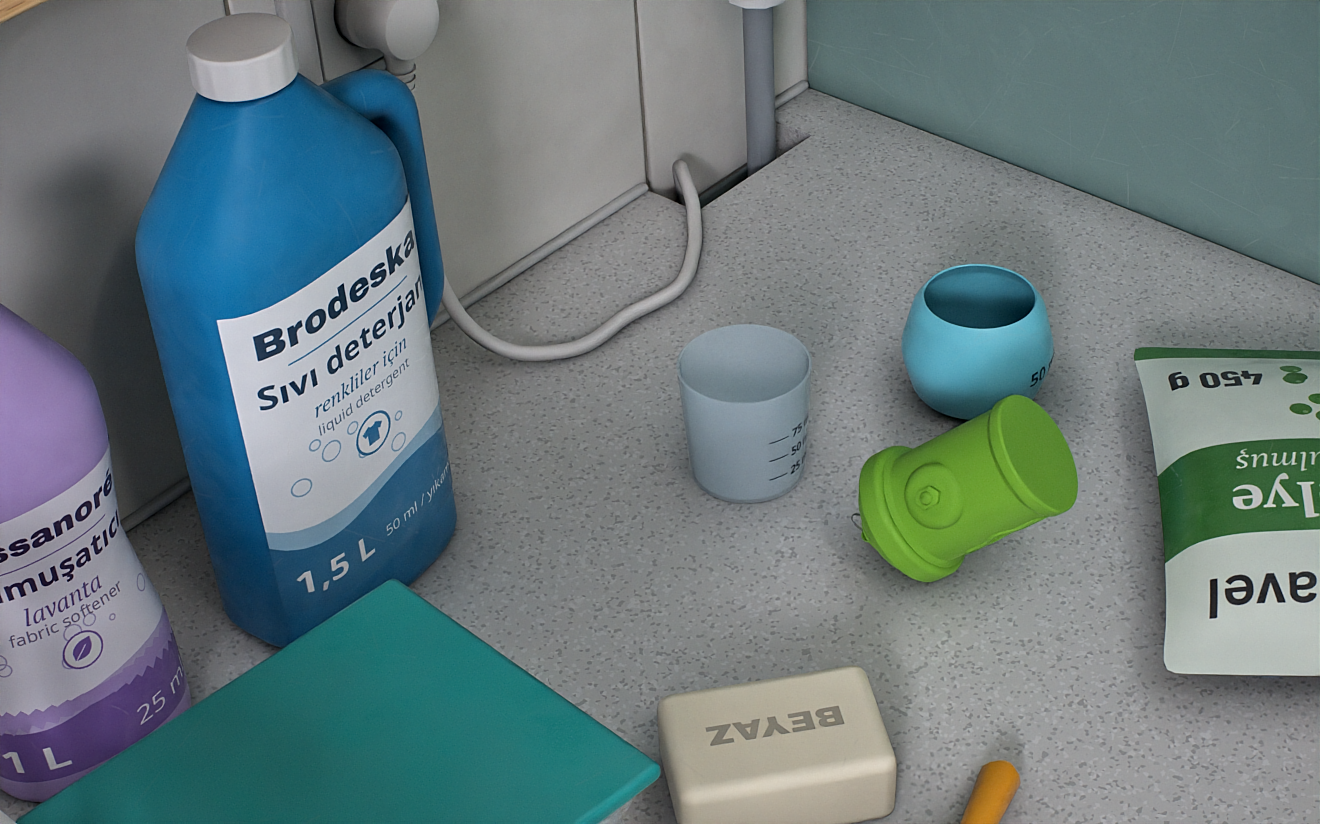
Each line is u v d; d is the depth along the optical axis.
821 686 0.840
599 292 1.118
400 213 0.852
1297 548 0.873
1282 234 1.093
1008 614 0.917
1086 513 0.964
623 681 0.898
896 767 0.852
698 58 1.186
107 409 0.956
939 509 0.891
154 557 0.974
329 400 0.851
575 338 1.088
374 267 0.845
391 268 0.856
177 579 0.961
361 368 0.861
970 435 0.889
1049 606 0.919
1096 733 0.860
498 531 0.976
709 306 1.103
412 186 0.890
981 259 1.124
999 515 0.886
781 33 1.236
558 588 0.945
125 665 0.837
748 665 0.902
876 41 1.217
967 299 1.043
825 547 0.956
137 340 0.953
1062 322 1.077
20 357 0.749
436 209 1.072
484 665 0.710
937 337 0.988
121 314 0.939
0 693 0.813
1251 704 0.866
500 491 0.998
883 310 1.093
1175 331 1.067
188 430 0.855
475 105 1.062
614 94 1.142
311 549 0.882
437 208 1.072
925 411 1.027
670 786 0.833
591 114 1.135
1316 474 0.900
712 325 1.090
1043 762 0.849
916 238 1.142
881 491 0.909
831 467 0.999
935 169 1.194
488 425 1.037
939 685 0.886
